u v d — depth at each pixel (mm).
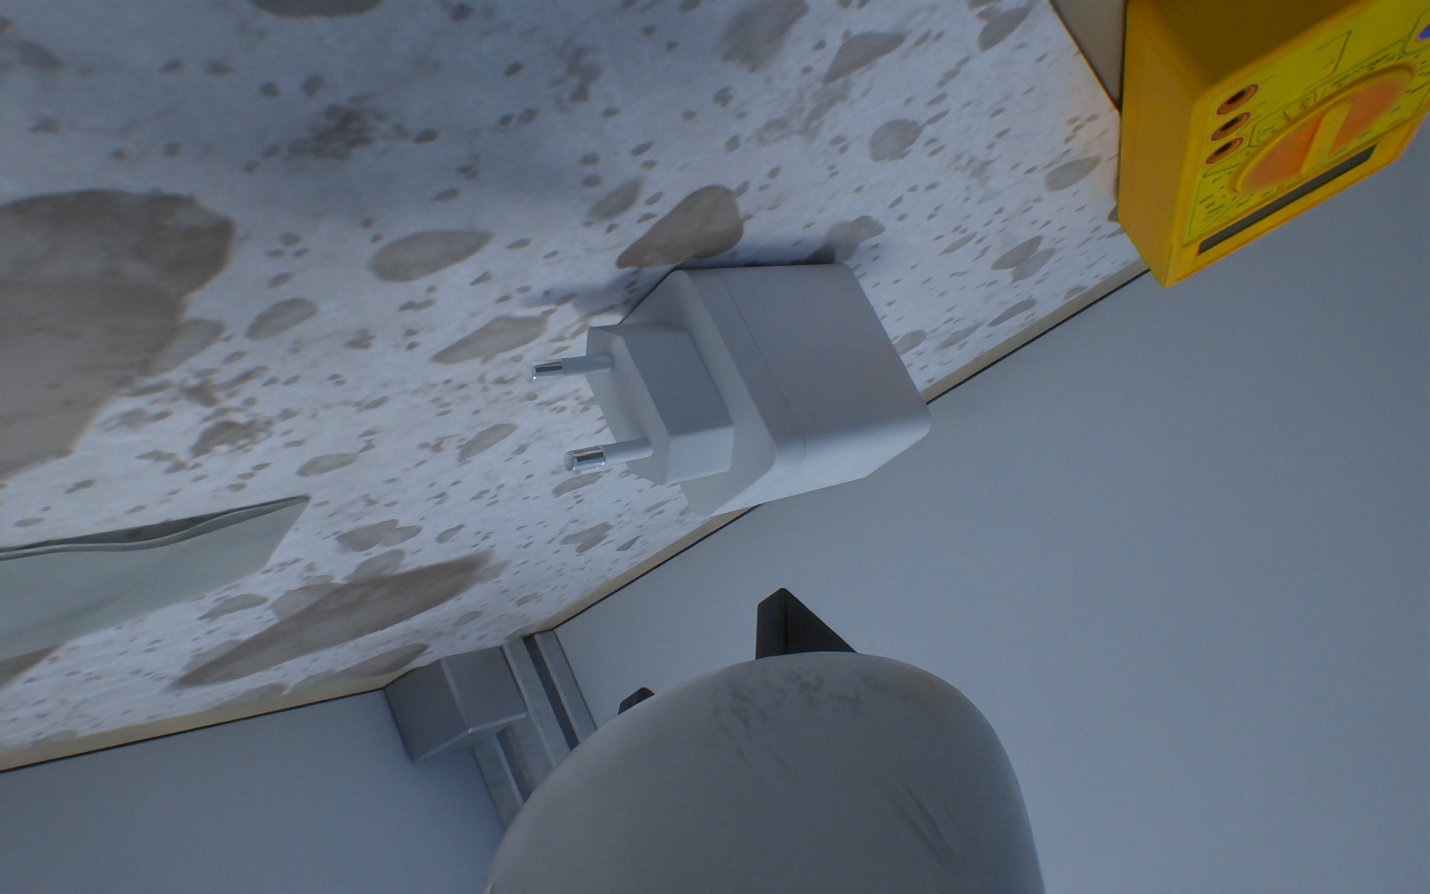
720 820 113
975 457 474
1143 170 284
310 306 194
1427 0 227
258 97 144
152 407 201
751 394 234
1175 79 225
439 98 160
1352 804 409
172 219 158
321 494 271
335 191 169
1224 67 219
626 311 254
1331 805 412
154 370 190
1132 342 447
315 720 478
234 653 356
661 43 171
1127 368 447
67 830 377
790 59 191
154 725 402
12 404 181
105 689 332
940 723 123
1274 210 322
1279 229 424
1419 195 404
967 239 311
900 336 366
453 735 494
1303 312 420
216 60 136
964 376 470
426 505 311
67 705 329
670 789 120
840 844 107
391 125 161
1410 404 404
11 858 359
